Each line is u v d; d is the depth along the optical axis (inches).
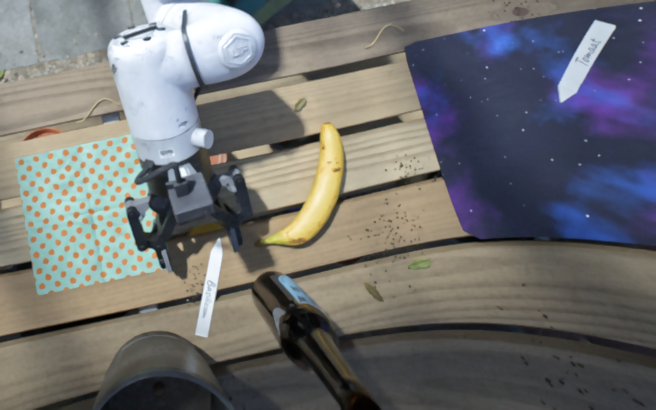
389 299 22.57
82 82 24.83
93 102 24.61
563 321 22.62
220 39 17.79
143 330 22.36
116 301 22.64
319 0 58.01
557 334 51.01
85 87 24.77
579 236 23.18
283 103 24.54
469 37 25.09
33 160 24.00
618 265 23.11
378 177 23.73
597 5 25.49
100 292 22.73
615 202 23.51
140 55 17.43
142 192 23.62
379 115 24.37
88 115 24.40
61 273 22.89
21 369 22.05
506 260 22.97
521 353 22.34
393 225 23.25
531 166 23.74
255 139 24.17
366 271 22.82
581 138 24.04
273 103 24.54
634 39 25.04
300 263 22.93
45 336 22.52
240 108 24.50
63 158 24.01
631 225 23.35
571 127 24.14
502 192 23.48
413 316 22.44
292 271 22.85
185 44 17.56
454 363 22.16
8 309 22.58
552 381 22.24
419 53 24.93
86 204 23.52
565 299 22.78
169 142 18.50
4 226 23.39
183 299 41.23
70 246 23.15
